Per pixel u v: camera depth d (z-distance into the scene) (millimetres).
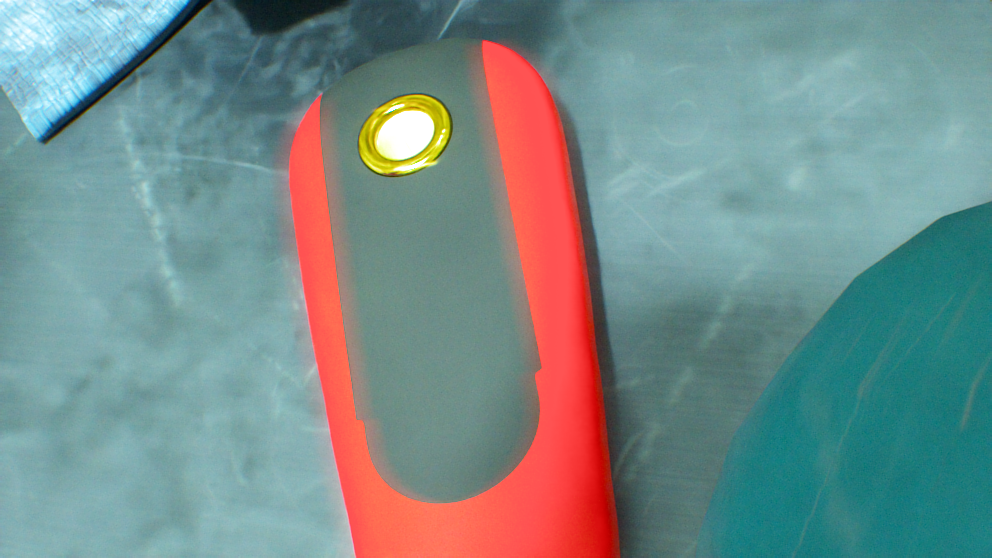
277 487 188
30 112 236
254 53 235
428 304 172
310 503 185
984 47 193
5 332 218
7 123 245
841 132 192
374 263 178
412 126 191
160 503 192
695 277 186
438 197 179
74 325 214
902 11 200
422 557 158
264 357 200
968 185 182
